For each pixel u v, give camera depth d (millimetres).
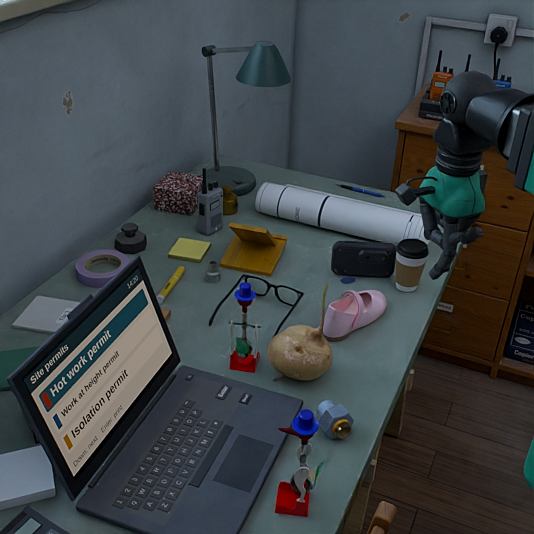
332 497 1031
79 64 1462
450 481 2017
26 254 1460
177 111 1883
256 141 2435
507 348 2365
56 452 958
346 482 1055
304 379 1207
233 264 1535
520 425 2214
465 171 926
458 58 2325
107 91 1575
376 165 2640
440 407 2271
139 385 1129
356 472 1072
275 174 1951
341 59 2493
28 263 1473
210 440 1095
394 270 1555
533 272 2151
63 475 967
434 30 2313
